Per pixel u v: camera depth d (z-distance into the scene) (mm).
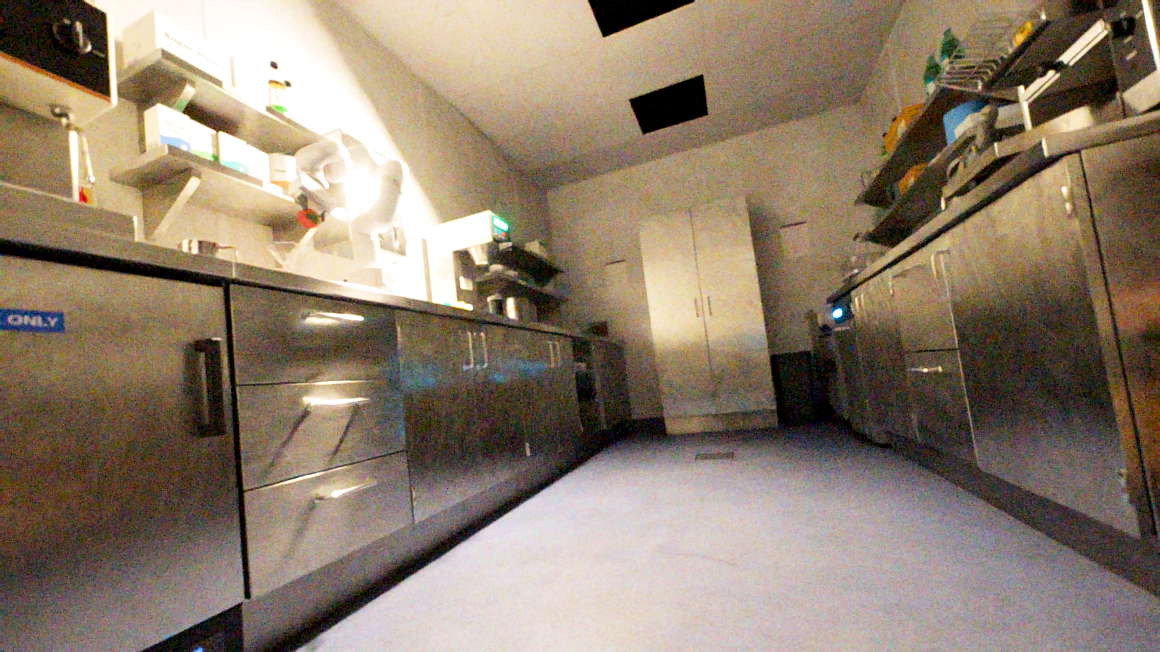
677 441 3379
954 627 823
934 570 1036
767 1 2535
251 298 1015
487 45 2615
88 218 826
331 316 1159
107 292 779
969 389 1271
